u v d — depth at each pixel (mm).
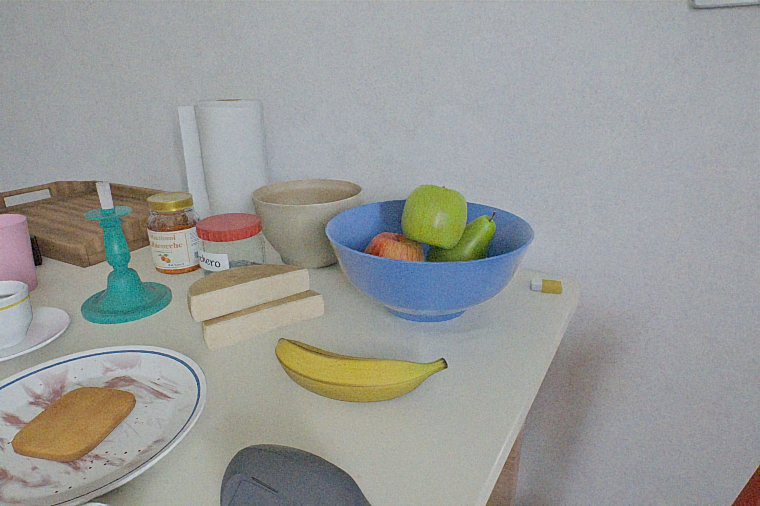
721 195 564
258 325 525
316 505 254
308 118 833
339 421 400
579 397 738
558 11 590
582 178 636
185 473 350
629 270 642
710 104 543
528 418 796
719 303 600
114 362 462
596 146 616
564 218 665
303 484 261
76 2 1055
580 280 680
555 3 589
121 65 1044
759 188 544
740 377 614
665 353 652
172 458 363
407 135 747
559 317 563
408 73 714
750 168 542
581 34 585
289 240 663
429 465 355
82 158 1239
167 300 597
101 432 368
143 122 1067
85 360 459
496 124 672
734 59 520
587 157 625
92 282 665
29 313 507
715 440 655
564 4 585
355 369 410
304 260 694
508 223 606
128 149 1126
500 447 371
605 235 644
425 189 547
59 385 437
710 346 621
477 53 655
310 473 265
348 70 764
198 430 391
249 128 781
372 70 743
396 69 722
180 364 451
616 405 711
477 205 649
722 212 569
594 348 701
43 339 512
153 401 416
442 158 729
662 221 604
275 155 899
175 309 589
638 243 626
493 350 498
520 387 440
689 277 608
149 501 327
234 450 370
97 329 545
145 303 583
